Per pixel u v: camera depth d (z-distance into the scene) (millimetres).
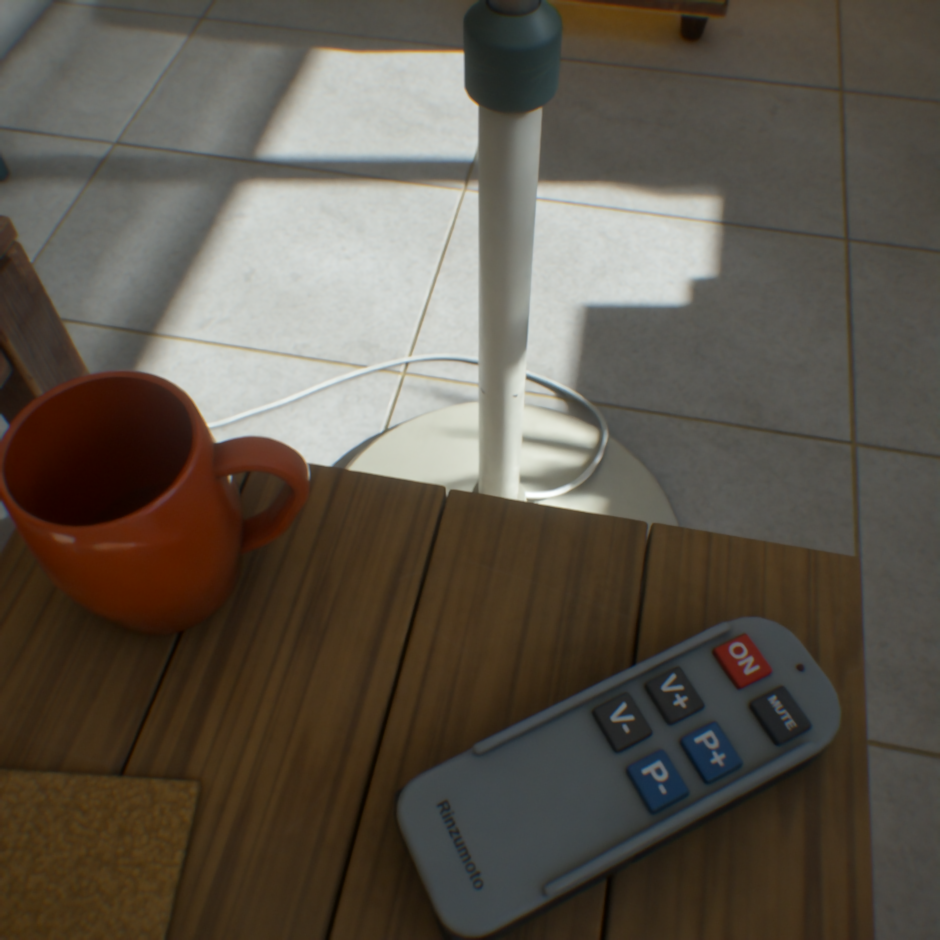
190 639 394
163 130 1301
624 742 340
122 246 1164
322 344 1068
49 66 1392
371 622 398
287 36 1438
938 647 852
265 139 1289
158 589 348
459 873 317
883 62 1396
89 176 1244
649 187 1229
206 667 386
